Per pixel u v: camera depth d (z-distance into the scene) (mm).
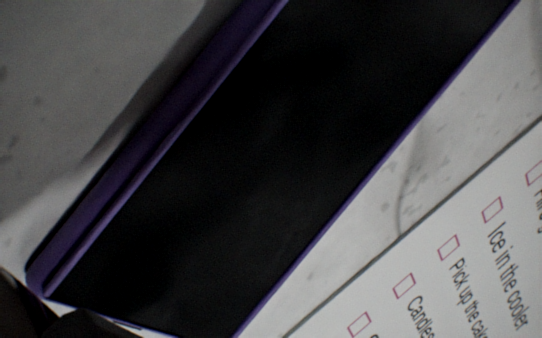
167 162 277
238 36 270
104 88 265
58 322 83
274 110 288
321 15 278
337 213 330
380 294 390
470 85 352
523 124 383
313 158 309
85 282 285
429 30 306
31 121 258
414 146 353
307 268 358
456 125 360
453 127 360
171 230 292
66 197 279
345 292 376
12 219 272
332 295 375
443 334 435
